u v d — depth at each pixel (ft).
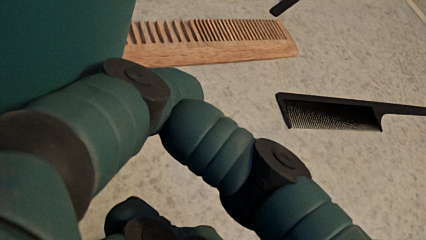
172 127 0.266
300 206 0.235
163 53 0.798
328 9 1.203
